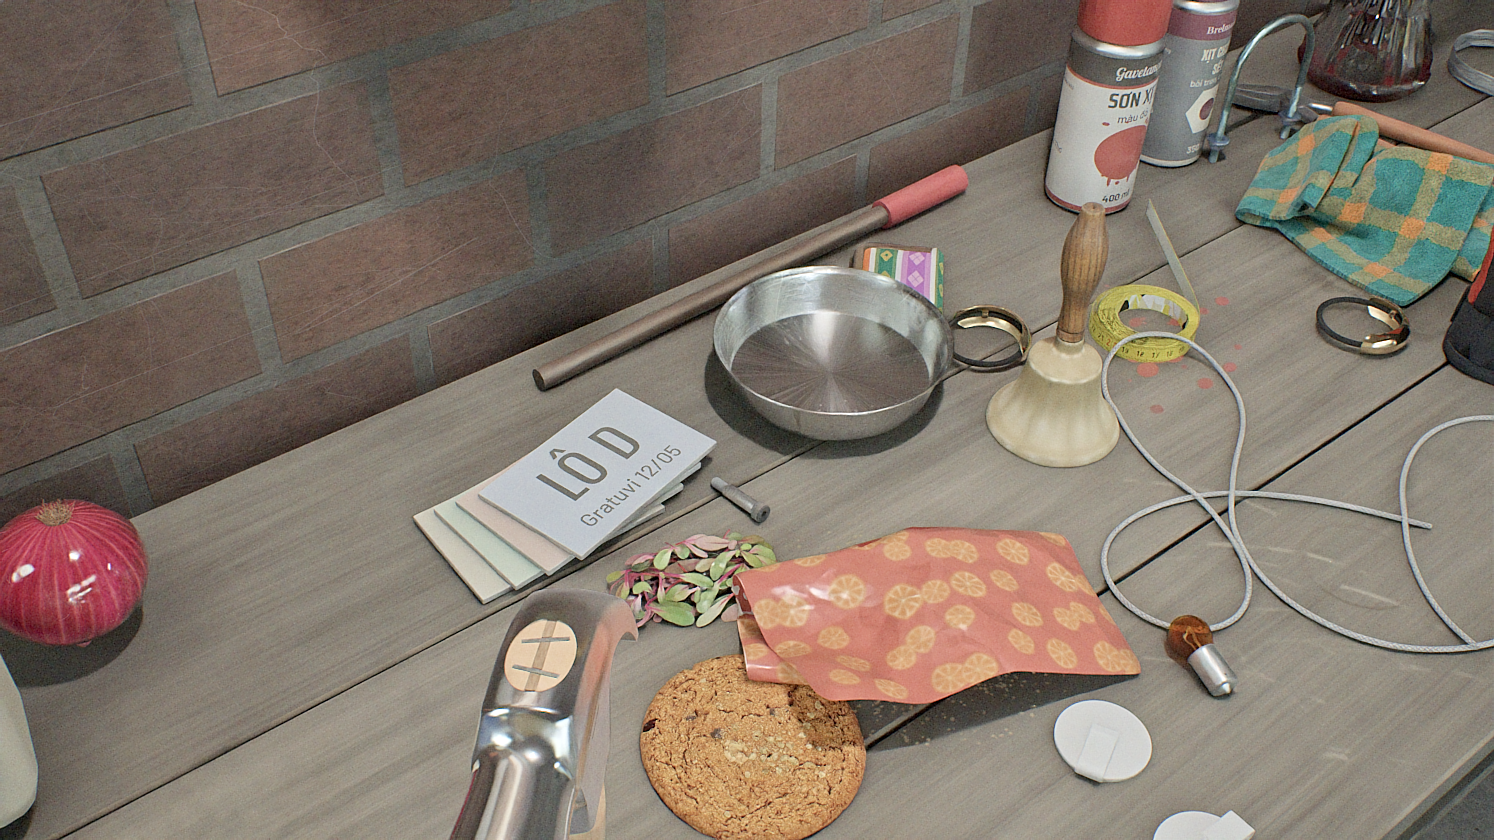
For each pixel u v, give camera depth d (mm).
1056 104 1231
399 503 839
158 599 779
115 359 800
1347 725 734
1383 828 689
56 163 721
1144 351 948
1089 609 772
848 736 712
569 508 815
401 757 705
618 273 1010
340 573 797
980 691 745
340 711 725
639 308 987
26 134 704
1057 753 717
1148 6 978
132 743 709
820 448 882
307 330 871
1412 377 948
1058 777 706
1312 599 799
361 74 801
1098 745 709
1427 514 852
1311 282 1028
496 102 868
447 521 817
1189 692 748
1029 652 723
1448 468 883
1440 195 1039
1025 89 1192
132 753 704
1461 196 1031
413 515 832
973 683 702
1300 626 784
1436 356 966
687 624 770
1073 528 835
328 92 794
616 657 755
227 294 823
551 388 921
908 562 762
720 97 981
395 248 879
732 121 1000
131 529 738
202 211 785
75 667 743
